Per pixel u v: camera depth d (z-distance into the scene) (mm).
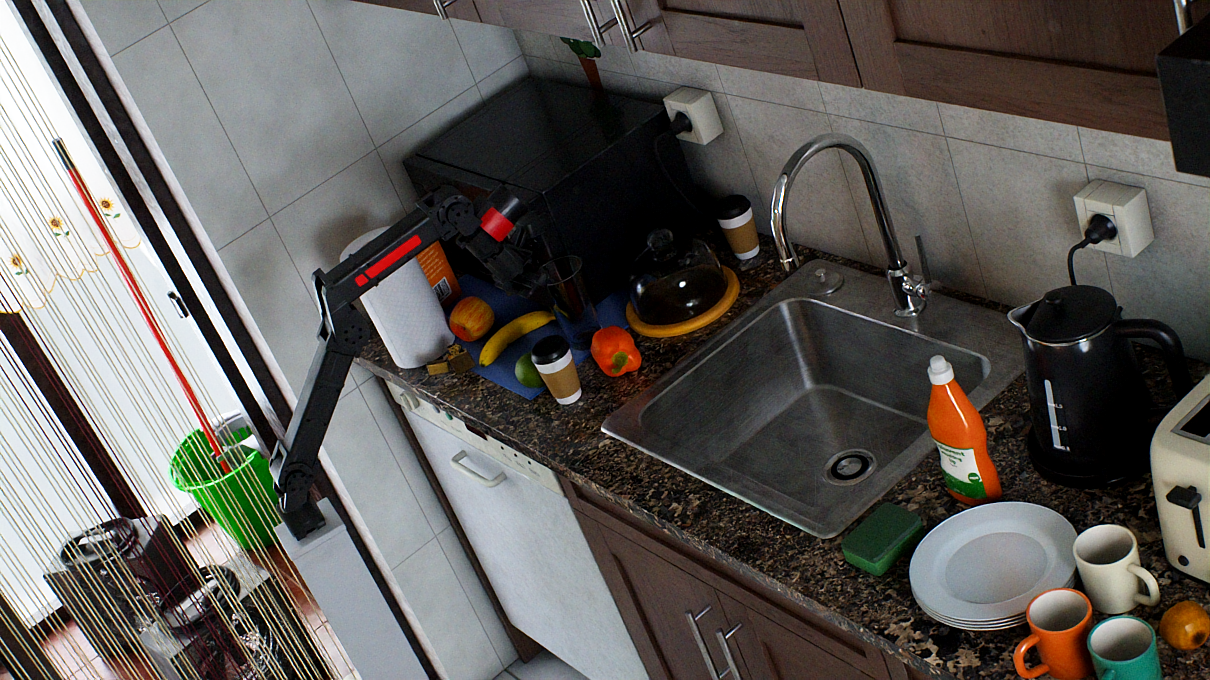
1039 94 1668
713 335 2701
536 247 2824
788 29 1937
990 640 1935
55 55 2948
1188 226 2090
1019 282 2429
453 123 3194
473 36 3172
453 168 2972
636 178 2864
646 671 2984
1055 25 1606
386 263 2570
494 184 2851
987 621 1921
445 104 3173
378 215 3147
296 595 4129
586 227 2827
